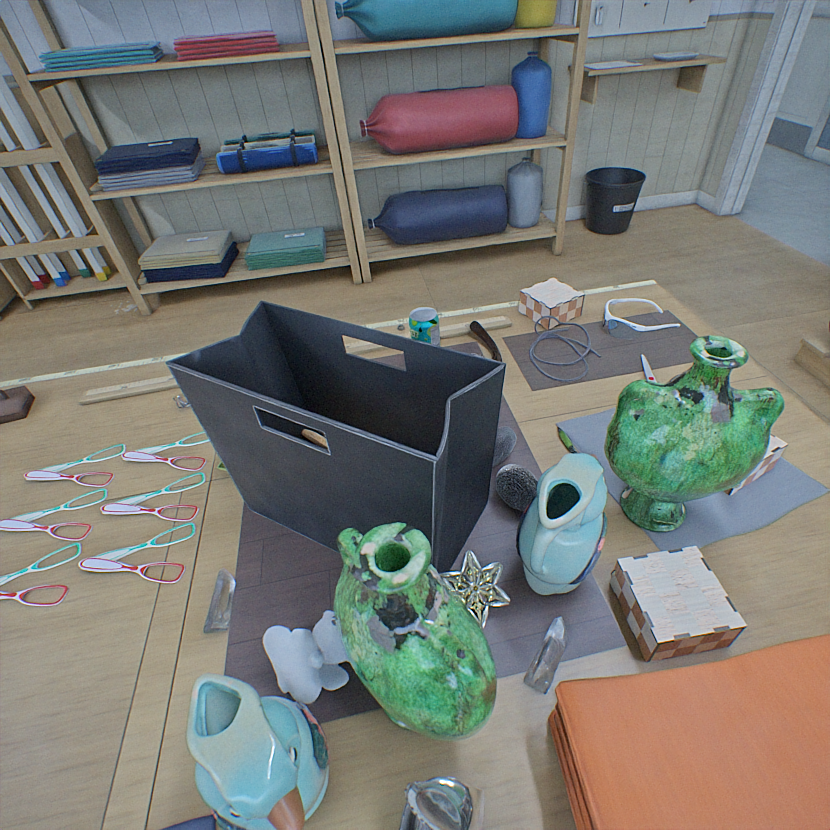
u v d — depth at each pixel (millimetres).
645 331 1154
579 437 903
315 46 2024
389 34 2106
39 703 608
